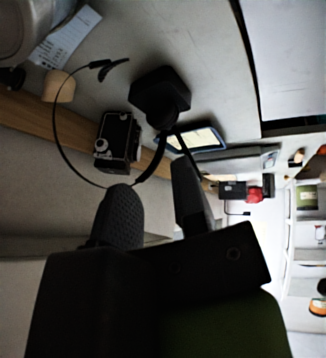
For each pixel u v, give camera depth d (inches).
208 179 41.74
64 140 11.69
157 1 3.93
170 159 26.22
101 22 4.69
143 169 20.50
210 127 12.93
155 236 17.86
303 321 32.32
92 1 3.58
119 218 3.48
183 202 2.49
